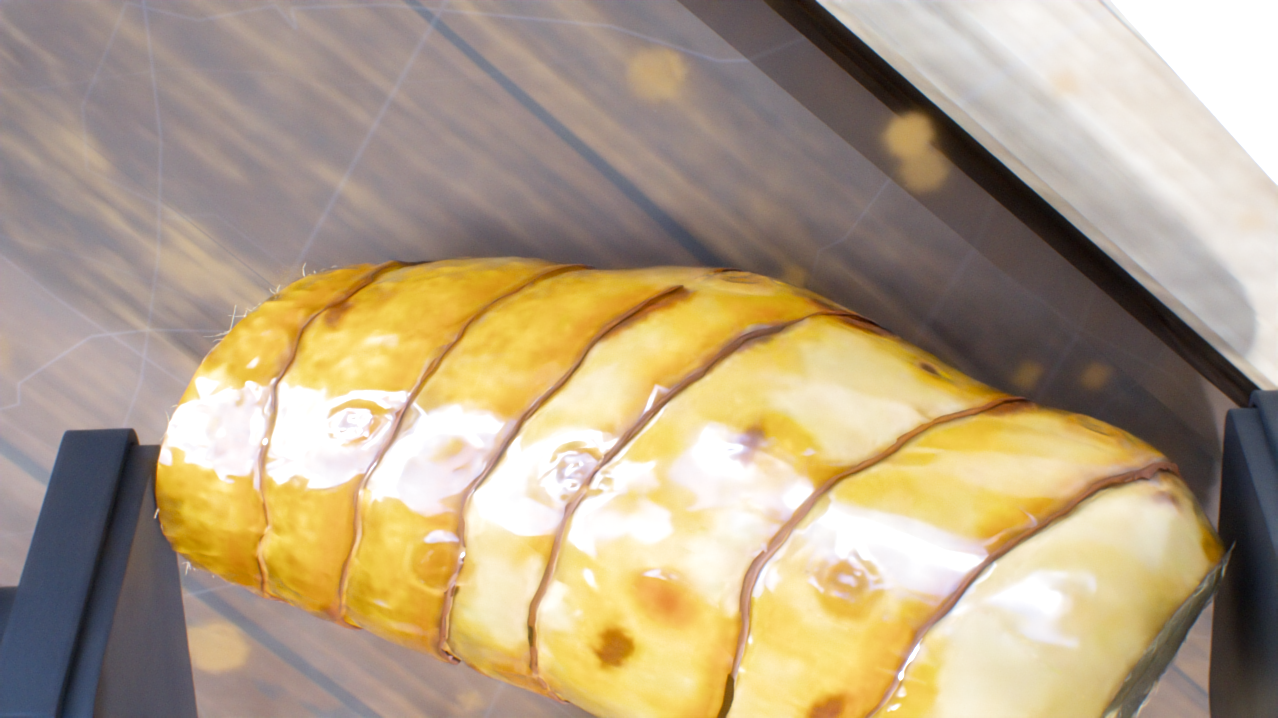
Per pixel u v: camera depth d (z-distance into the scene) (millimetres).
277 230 257
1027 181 246
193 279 261
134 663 234
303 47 246
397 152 251
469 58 244
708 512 228
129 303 264
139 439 273
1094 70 237
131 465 244
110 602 228
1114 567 227
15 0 247
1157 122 239
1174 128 239
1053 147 242
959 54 238
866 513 228
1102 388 256
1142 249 247
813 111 243
